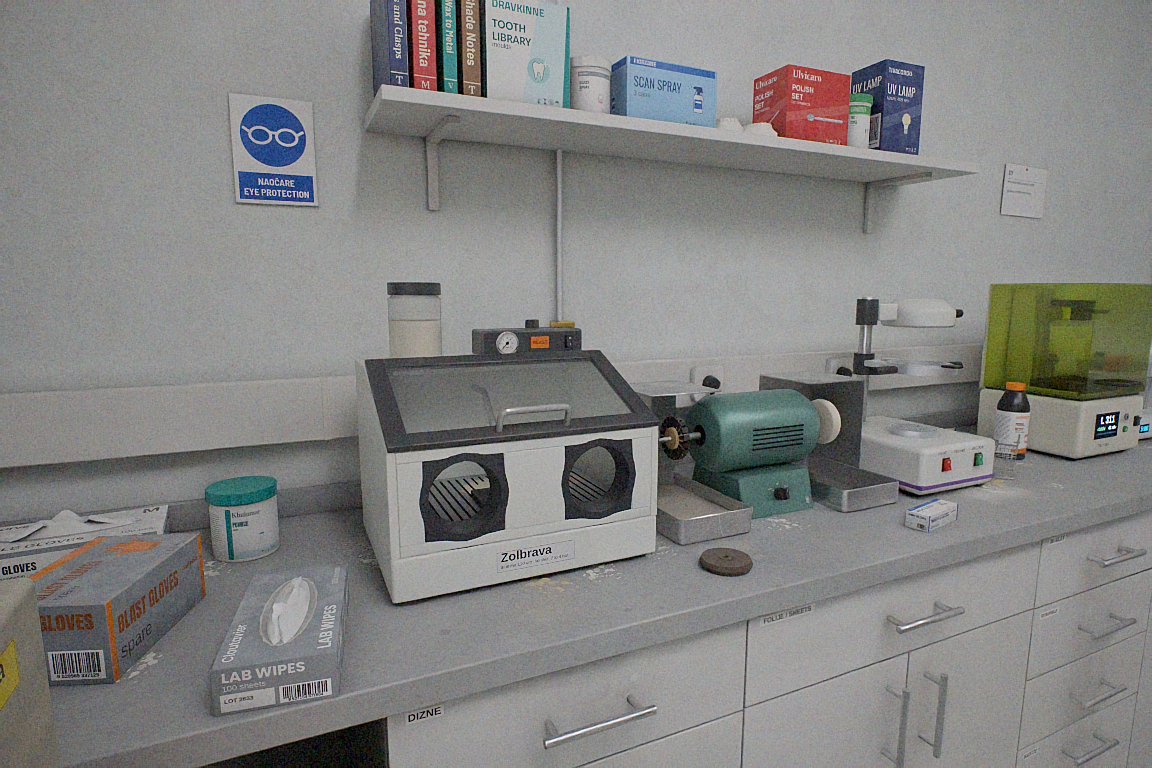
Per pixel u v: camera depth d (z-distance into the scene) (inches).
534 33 42.00
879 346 71.02
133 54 39.61
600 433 36.58
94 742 23.16
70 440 39.39
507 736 30.33
